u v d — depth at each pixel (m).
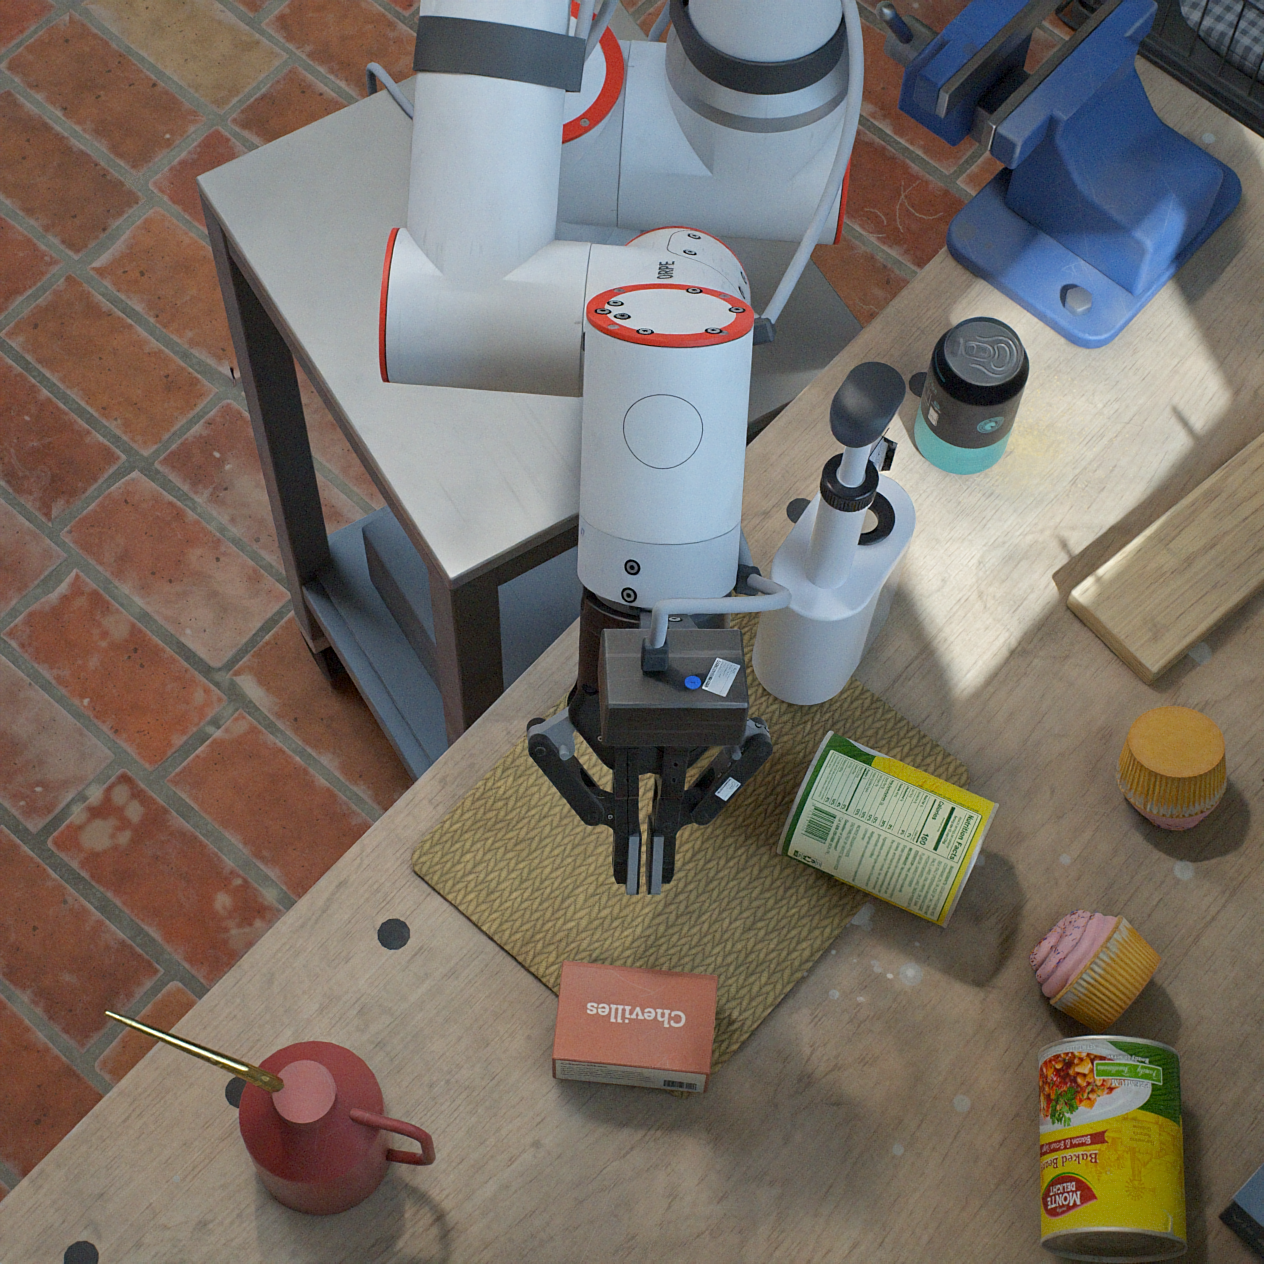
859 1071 1.379
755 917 1.411
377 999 1.392
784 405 1.675
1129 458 1.548
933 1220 1.344
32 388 2.575
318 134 1.763
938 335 1.584
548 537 1.642
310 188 1.743
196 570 2.489
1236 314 1.594
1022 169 1.566
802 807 1.367
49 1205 1.340
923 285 1.600
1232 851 1.438
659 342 1.143
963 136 1.608
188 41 2.768
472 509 1.637
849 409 1.235
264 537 2.506
